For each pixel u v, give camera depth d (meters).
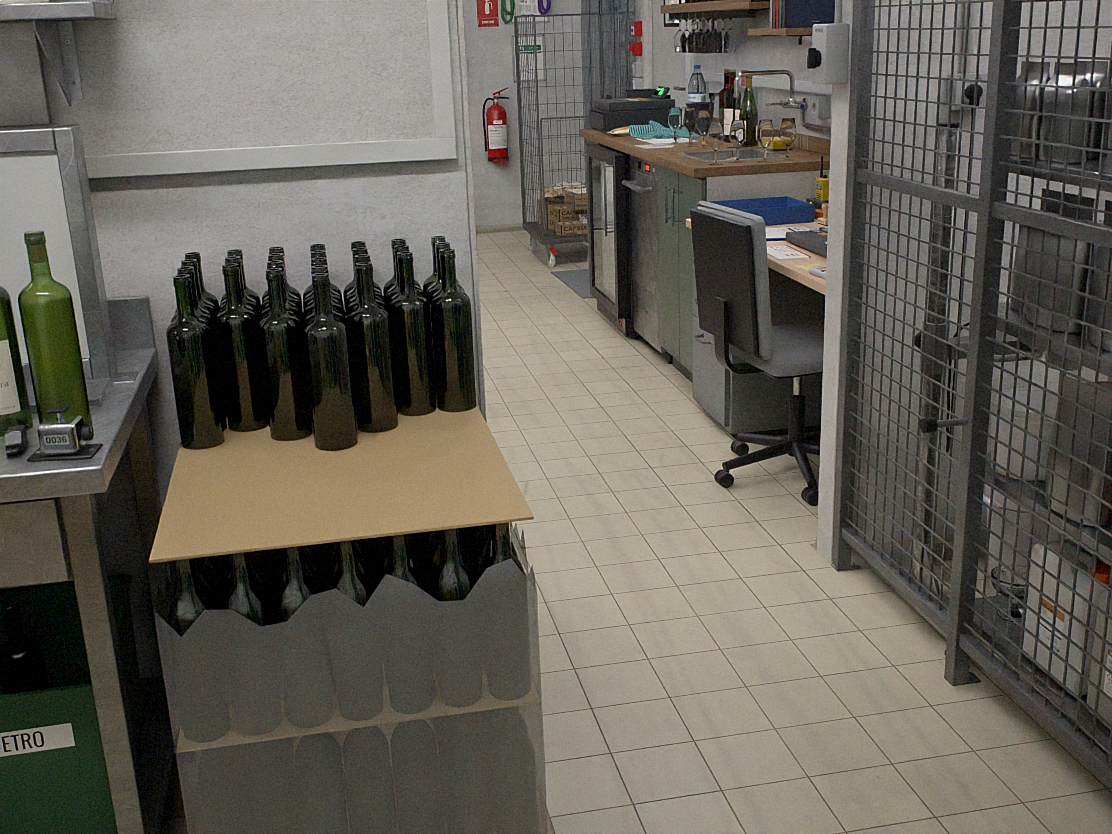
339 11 2.254
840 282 3.115
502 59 8.685
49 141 1.944
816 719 2.622
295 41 2.254
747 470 4.081
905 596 2.939
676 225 4.886
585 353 5.603
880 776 2.418
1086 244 2.287
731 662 2.867
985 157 2.391
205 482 1.965
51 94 2.197
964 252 2.541
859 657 2.869
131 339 2.306
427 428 2.193
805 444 3.972
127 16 2.185
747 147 5.159
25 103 2.170
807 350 3.739
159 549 1.713
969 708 2.643
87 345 2.056
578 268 7.562
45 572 1.730
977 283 2.464
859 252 3.035
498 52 8.665
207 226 2.321
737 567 3.362
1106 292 2.096
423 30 2.294
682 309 4.915
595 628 3.051
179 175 2.283
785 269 3.596
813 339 3.892
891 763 2.459
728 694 2.731
